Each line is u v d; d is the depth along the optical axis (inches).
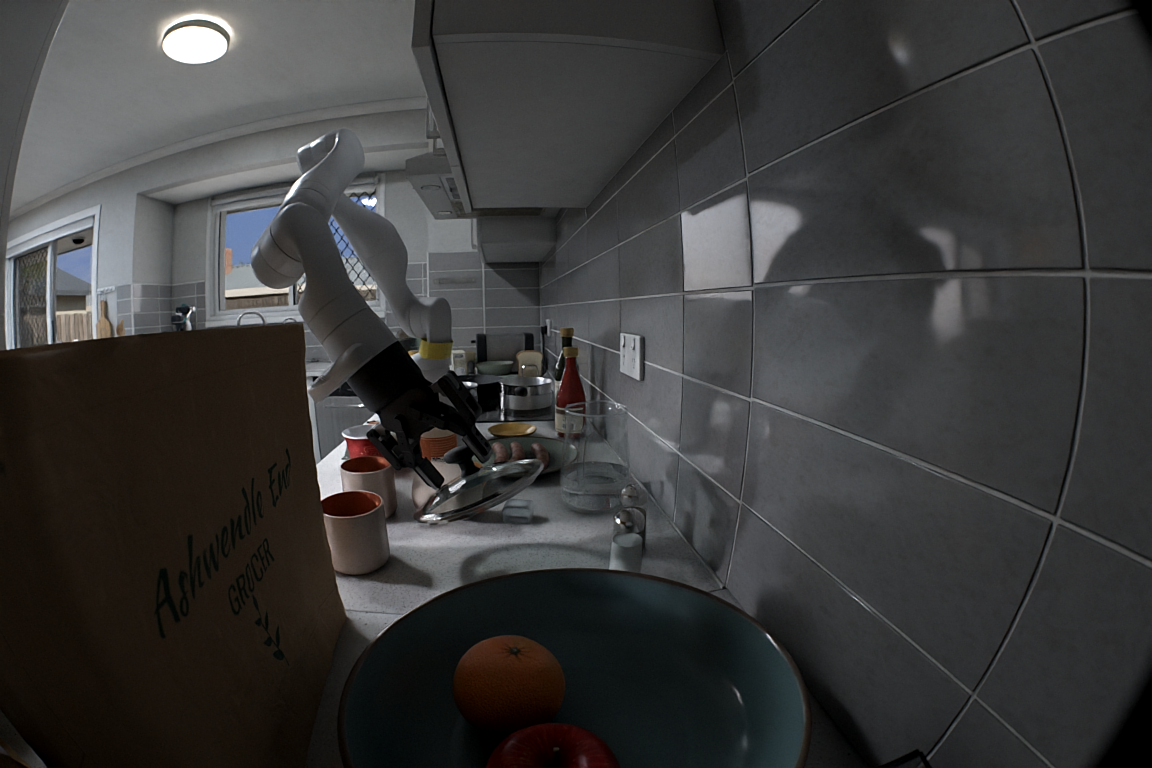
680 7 13.67
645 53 14.73
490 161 29.14
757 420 14.40
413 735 8.68
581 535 21.87
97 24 31.88
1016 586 3.48
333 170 22.42
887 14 5.57
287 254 17.02
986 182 4.55
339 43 61.54
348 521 17.26
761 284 14.03
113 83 49.20
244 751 5.48
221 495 7.76
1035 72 2.38
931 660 5.08
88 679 2.82
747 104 13.02
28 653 2.66
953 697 3.91
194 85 62.01
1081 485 2.52
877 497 8.18
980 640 3.90
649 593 13.02
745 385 15.31
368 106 88.32
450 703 10.20
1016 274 4.26
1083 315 2.70
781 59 10.37
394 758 7.53
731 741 7.61
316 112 87.40
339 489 27.86
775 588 12.18
